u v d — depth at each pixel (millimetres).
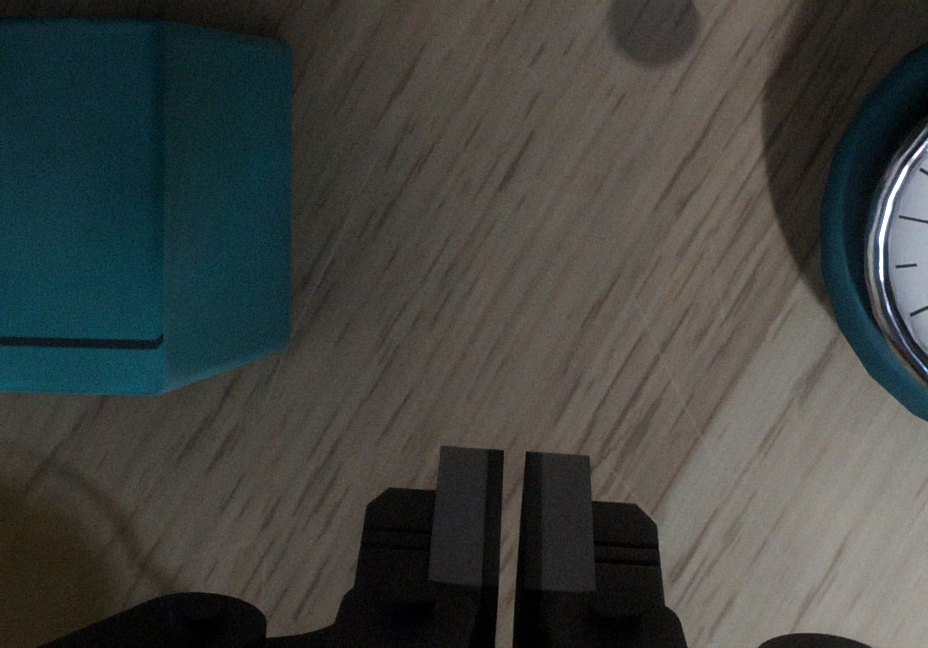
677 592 399
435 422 403
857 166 369
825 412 393
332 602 407
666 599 399
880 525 393
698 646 399
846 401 393
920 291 369
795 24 390
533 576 242
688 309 395
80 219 331
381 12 399
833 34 389
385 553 254
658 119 394
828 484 394
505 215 399
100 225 331
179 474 409
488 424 401
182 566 410
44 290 332
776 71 391
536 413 400
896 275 369
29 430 413
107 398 410
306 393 405
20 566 413
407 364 403
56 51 330
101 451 411
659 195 395
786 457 395
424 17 398
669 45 393
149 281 330
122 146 329
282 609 408
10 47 331
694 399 396
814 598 396
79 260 331
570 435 400
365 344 403
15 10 408
